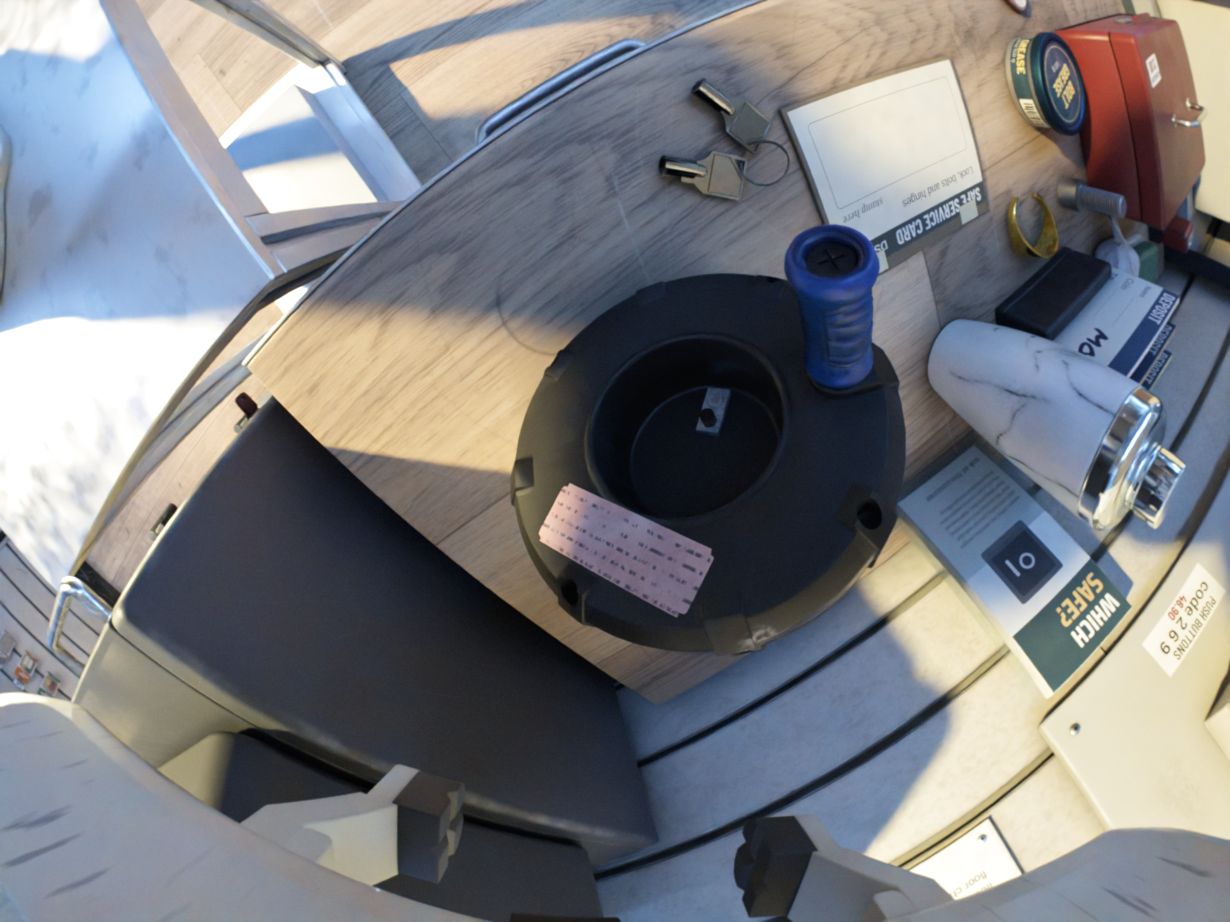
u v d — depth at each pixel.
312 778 0.151
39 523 0.185
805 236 0.116
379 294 0.211
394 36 0.703
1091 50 0.151
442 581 0.327
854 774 0.305
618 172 0.208
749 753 0.370
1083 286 0.247
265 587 0.183
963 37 0.184
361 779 0.179
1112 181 0.223
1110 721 0.181
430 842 0.064
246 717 0.143
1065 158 0.239
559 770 0.291
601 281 0.234
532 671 0.354
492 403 0.253
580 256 0.225
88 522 0.201
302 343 0.211
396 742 0.195
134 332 0.166
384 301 0.213
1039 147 0.232
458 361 0.237
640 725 0.451
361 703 0.193
